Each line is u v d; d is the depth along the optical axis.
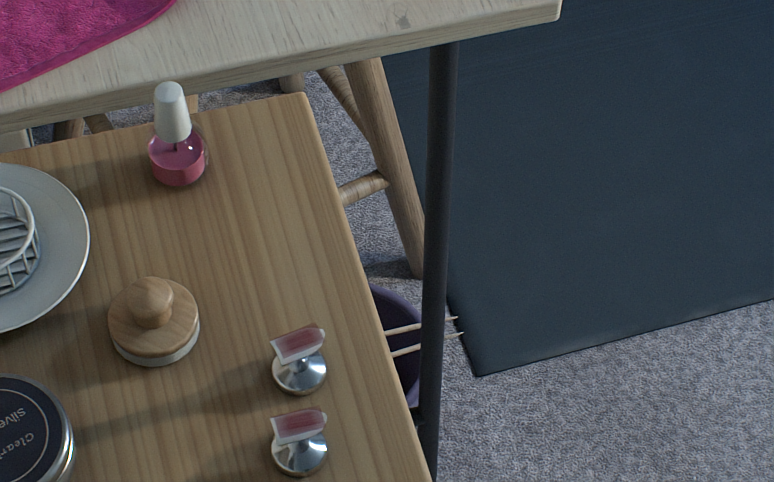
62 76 0.921
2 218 0.824
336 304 0.806
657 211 1.754
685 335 1.674
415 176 1.773
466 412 1.620
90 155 0.853
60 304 0.803
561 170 1.781
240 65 0.931
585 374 1.647
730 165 1.790
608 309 1.685
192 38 0.938
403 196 1.595
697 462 1.595
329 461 0.759
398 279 1.704
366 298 0.809
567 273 1.708
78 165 0.850
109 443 0.762
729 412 1.626
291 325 0.799
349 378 0.784
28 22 0.939
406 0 0.957
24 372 0.782
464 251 1.721
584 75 1.855
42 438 0.736
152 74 0.923
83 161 0.851
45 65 0.922
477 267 1.710
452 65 1.084
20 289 0.803
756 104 1.837
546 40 1.883
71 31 0.936
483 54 1.869
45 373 0.782
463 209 1.750
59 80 0.919
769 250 1.729
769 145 1.806
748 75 1.860
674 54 1.875
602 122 1.819
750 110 1.832
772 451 1.603
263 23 0.945
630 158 1.792
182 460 0.758
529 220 1.744
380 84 1.476
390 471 0.757
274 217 0.834
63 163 0.850
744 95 1.844
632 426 1.615
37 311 0.788
